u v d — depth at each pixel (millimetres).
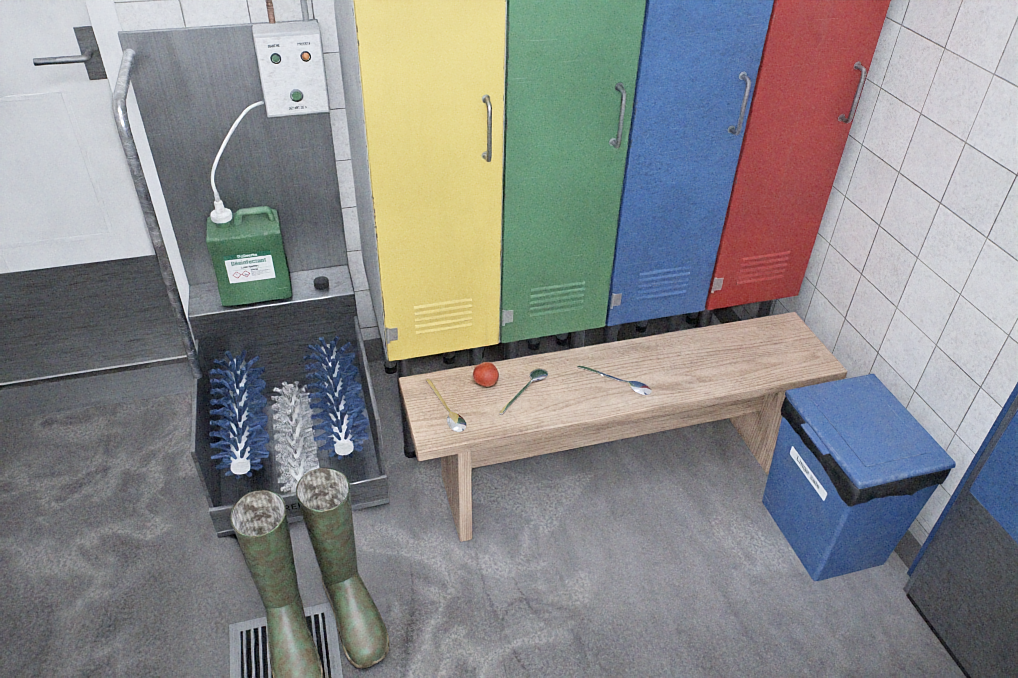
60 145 2155
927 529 2035
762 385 2077
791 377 2104
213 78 1973
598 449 2428
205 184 2136
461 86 1653
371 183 1736
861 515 1906
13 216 2239
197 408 2056
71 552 2099
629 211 1972
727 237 2113
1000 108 1635
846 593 2066
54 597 1998
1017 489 1668
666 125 1847
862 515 1907
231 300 2219
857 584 2088
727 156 1949
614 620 1990
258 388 2235
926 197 1866
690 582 2079
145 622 1952
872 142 2011
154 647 1903
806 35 1801
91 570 2059
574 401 2013
